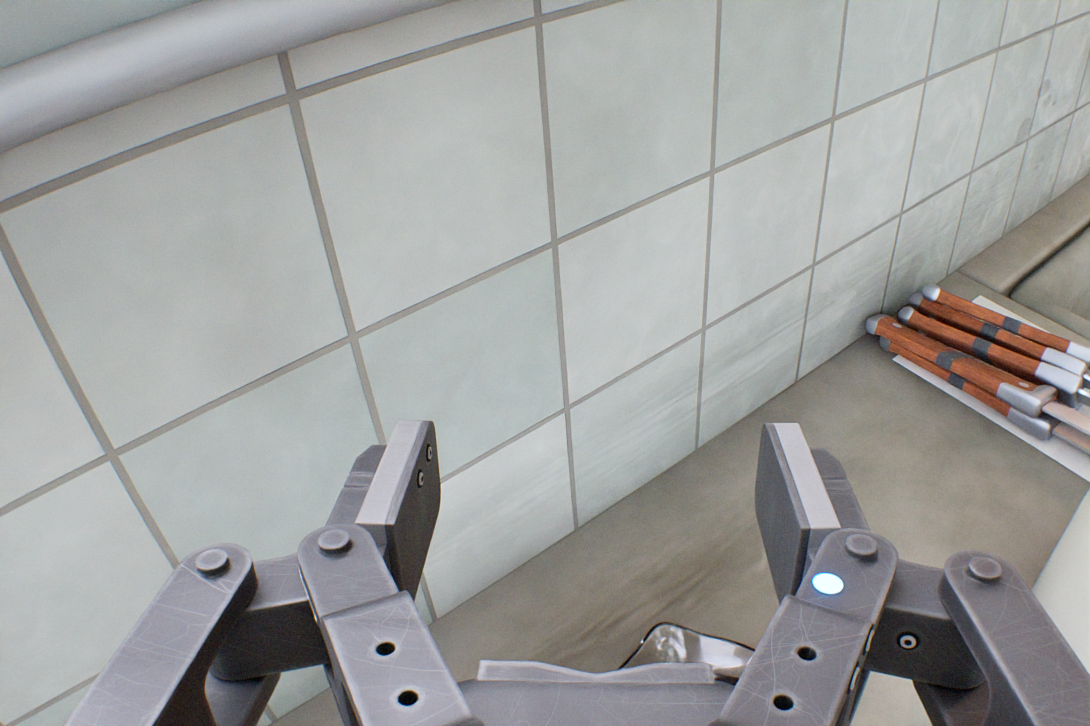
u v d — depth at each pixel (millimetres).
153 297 263
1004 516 487
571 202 365
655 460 517
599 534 495
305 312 305
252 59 231
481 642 442
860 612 114
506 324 377
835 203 508
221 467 313
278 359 307
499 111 317
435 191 317
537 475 447
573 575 473
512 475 433
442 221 326
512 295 370
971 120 577
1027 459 521
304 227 288
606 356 435
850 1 421
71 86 197
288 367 312
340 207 293
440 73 292
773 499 156
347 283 311
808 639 103
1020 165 679
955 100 547
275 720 406
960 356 565
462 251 340
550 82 326
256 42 224
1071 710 95
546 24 310
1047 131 686
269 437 322
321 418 334
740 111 408
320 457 344
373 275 317
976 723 117
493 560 459
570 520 489
